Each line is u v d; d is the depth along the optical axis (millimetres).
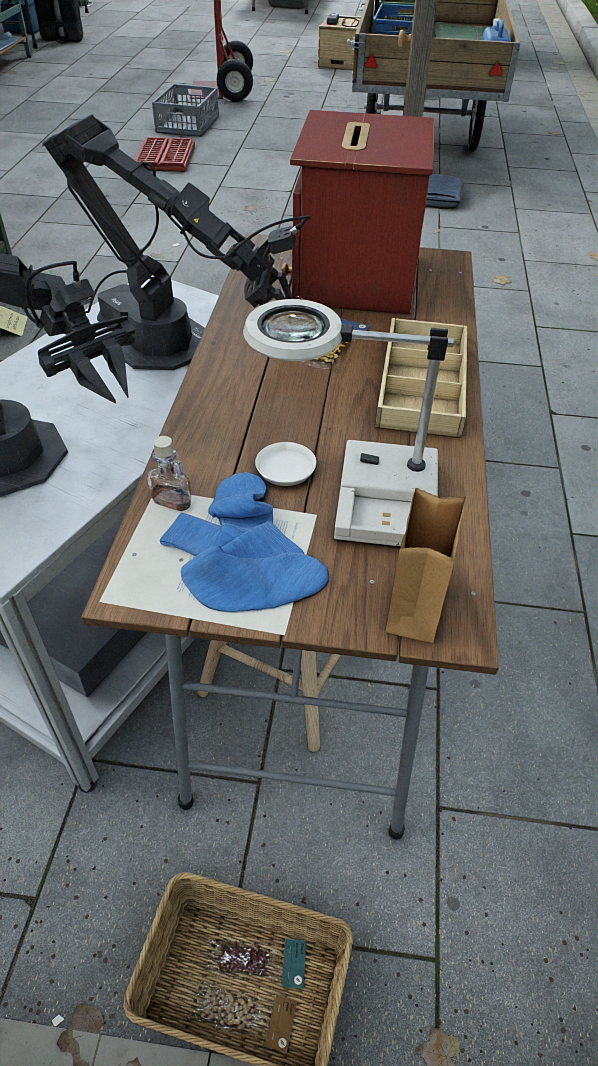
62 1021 1309
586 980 1372
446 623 983
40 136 4440
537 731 1730
